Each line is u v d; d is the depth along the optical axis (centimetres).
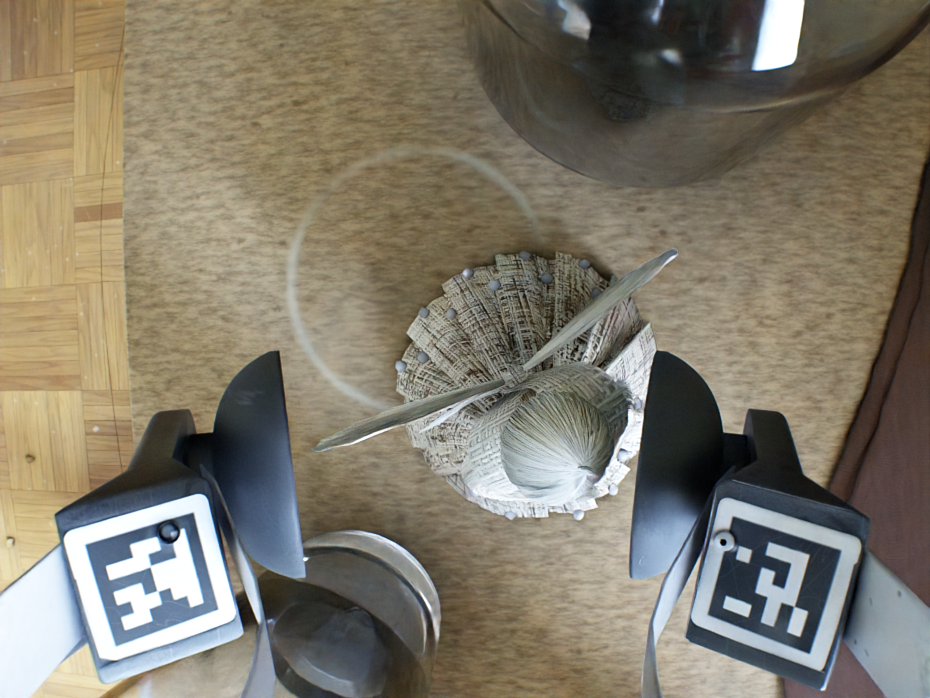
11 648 6.1
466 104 20.5
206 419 22.3
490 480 12.7
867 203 19.8
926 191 19.5
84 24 95.0
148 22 20.8
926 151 19.5
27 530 106.4
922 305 19.7
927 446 20.2
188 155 21.3
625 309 19.8
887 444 20.3
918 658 6.0
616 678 22.4
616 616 22.1
